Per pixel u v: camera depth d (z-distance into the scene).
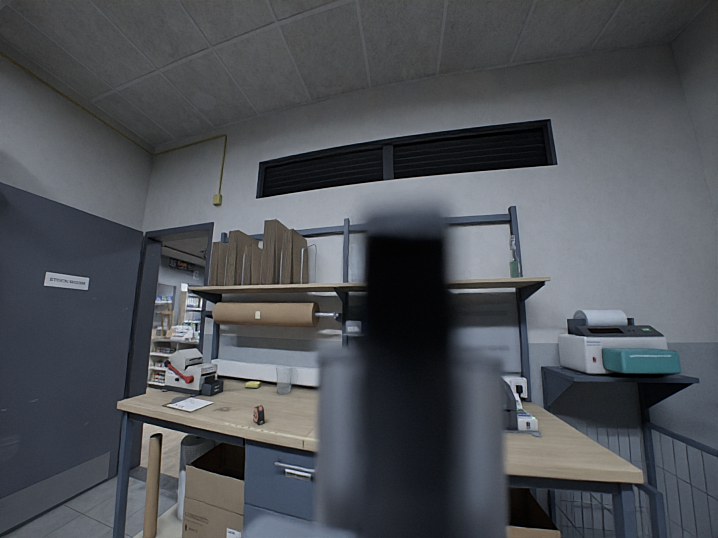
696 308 1.177
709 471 1.069
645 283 1.254
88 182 1.846
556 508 1.212
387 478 0.064
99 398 1.813
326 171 1.919
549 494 1.203
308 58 1.622
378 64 1.666
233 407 1.198
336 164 1.907
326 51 1.577
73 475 1.617
